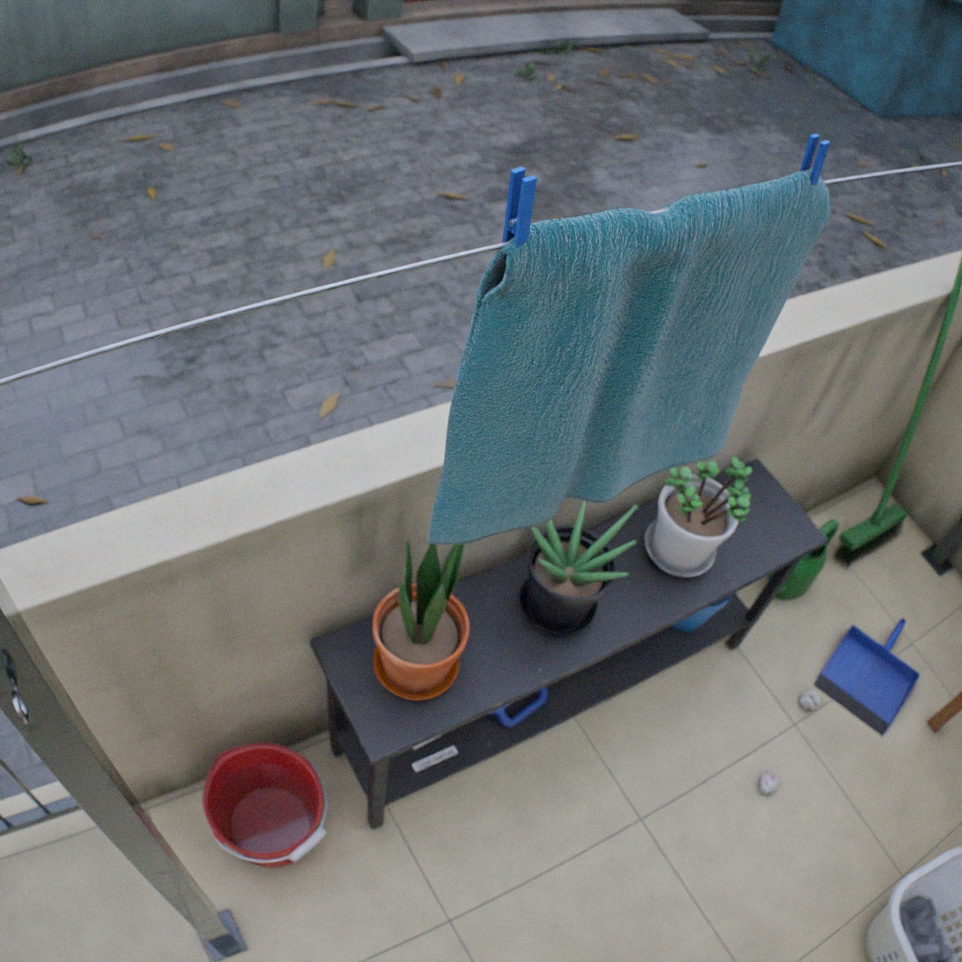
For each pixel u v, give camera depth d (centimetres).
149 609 127.9
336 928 165.7
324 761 190.2
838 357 185.0
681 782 195.4
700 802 192.4
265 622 147.2
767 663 218.9
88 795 81.7
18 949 149.4
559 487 80.8
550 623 159.1
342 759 191.0
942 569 244.7
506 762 195.0
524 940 168.2
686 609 167.7
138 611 126.9
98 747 82.1
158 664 140.2
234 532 125.9
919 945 164.6
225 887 168.2
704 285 71.7
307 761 167.0
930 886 170.9
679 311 73.6
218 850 173.3
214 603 135.4
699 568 173.8
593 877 178.8
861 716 210.3
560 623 158.2
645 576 171.8
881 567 243.5
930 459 244.3
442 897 172.9
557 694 192.4
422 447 140.6
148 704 148.1
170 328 49.5
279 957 159.9
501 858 179.9
